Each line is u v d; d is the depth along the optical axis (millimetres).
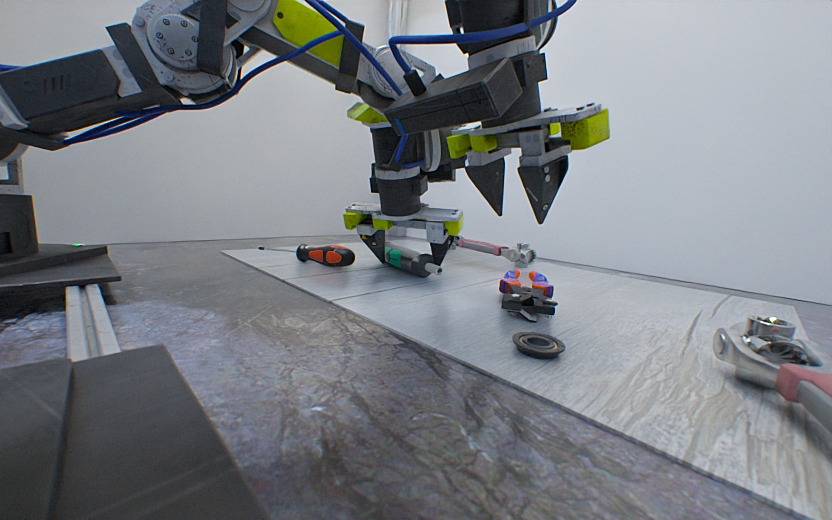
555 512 124
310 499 124
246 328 274
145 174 633
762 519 126
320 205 897
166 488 95
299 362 224
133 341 240
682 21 543
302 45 343
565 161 290
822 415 157
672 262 577
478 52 277
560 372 225
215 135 703
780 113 477
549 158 283
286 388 193
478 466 144
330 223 926
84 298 273
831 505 131
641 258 608
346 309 331
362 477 135
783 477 144
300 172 844
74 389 138
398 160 397
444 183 908
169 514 88
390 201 432
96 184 588
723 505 131
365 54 295
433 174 491
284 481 131
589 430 171
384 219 447
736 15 500
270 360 224
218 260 526
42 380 127
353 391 194
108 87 300
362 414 174
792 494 136
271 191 801
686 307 400
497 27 263
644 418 180
